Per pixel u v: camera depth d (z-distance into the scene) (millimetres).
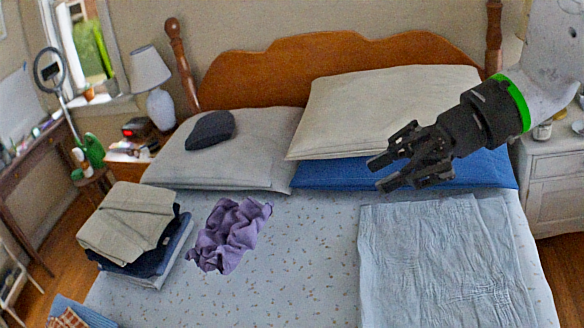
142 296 508
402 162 893
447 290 644
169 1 1099
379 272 688
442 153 452
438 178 436
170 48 1198
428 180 442
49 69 850
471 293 634
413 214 856
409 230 806
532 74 464
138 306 477
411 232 800
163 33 1160
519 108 467
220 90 1244
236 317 538
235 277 637
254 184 865
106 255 468
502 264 700
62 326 232
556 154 1099
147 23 1124
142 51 1011
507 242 758
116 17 1076
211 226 625
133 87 1010
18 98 888
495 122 459
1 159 612
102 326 324
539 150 1068
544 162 1105
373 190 902
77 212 1303
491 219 831
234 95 1260
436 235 789
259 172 881
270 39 1239
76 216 1267
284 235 783
